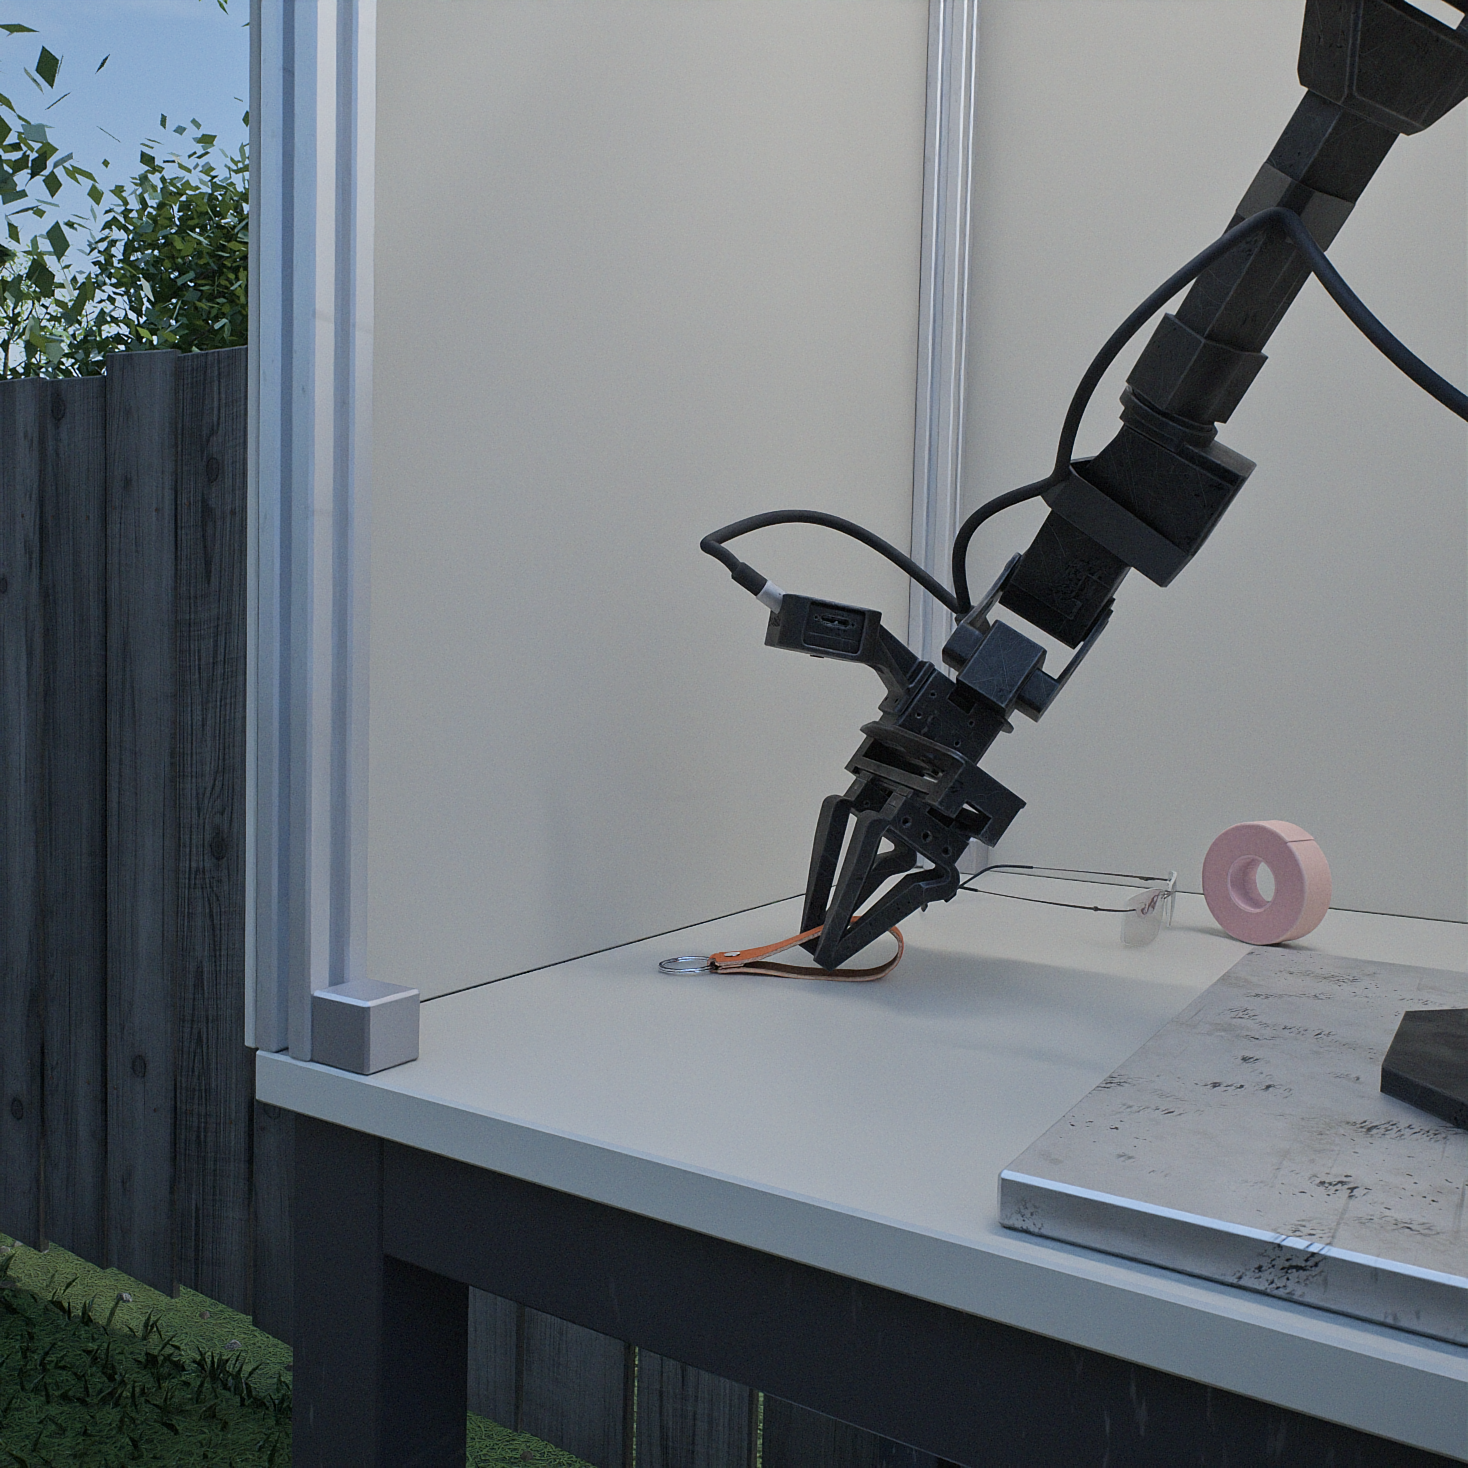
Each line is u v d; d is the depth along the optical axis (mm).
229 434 1524
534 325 615
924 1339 367
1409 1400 294
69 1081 1728
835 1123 435
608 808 683
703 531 745
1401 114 511
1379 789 850
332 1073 478
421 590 562
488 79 581
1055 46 944
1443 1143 386
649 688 709
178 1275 1627
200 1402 1479
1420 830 838
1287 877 724
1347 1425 301
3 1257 1837
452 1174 461
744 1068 492
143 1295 1741
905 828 601
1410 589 836
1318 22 488
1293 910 721
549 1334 1318
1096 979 649
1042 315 956
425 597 564
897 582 969
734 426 768
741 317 768
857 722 925
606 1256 426
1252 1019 520
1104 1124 395
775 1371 393
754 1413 1205
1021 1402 353
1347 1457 310
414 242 549
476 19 573
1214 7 887
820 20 829
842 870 617
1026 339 963
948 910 825
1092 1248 344
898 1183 386
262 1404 1481
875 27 894
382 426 539
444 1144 449
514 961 626
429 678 569
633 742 699
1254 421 882
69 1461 1367
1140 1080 438
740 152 758
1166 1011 591
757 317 783
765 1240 382
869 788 662
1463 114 812
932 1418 367
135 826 1640
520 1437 1445
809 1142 417
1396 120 514
